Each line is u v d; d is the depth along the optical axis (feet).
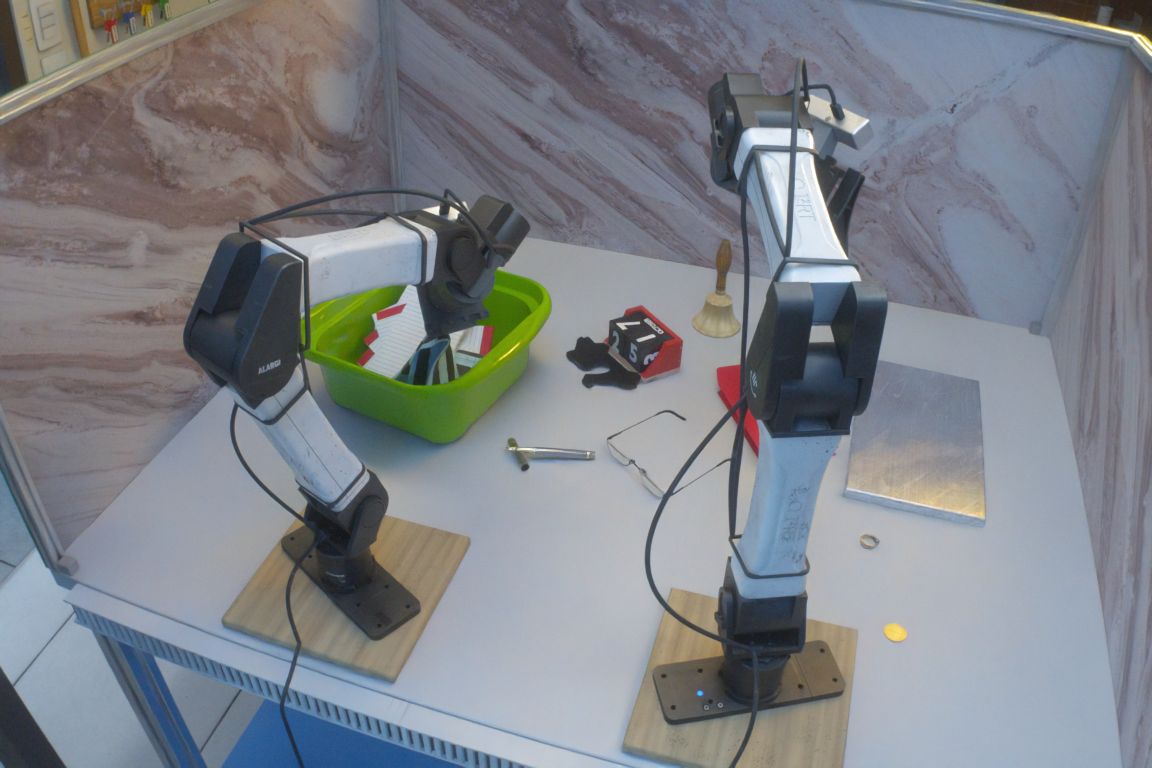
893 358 4.826
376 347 4.461
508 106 5.355
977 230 4.899
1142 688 2.833
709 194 5.292
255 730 5.178
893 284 5.247
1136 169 3.925
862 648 3.273
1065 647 3.251
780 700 2.999
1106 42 4.060
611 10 4.843
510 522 3.778
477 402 4.113
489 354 3.956
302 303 2.594
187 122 3.783
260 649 3.200
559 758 2.904
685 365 4.722
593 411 4.394
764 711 3.000
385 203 5.814
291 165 4.667
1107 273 4.168
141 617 3.289
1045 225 4.751
